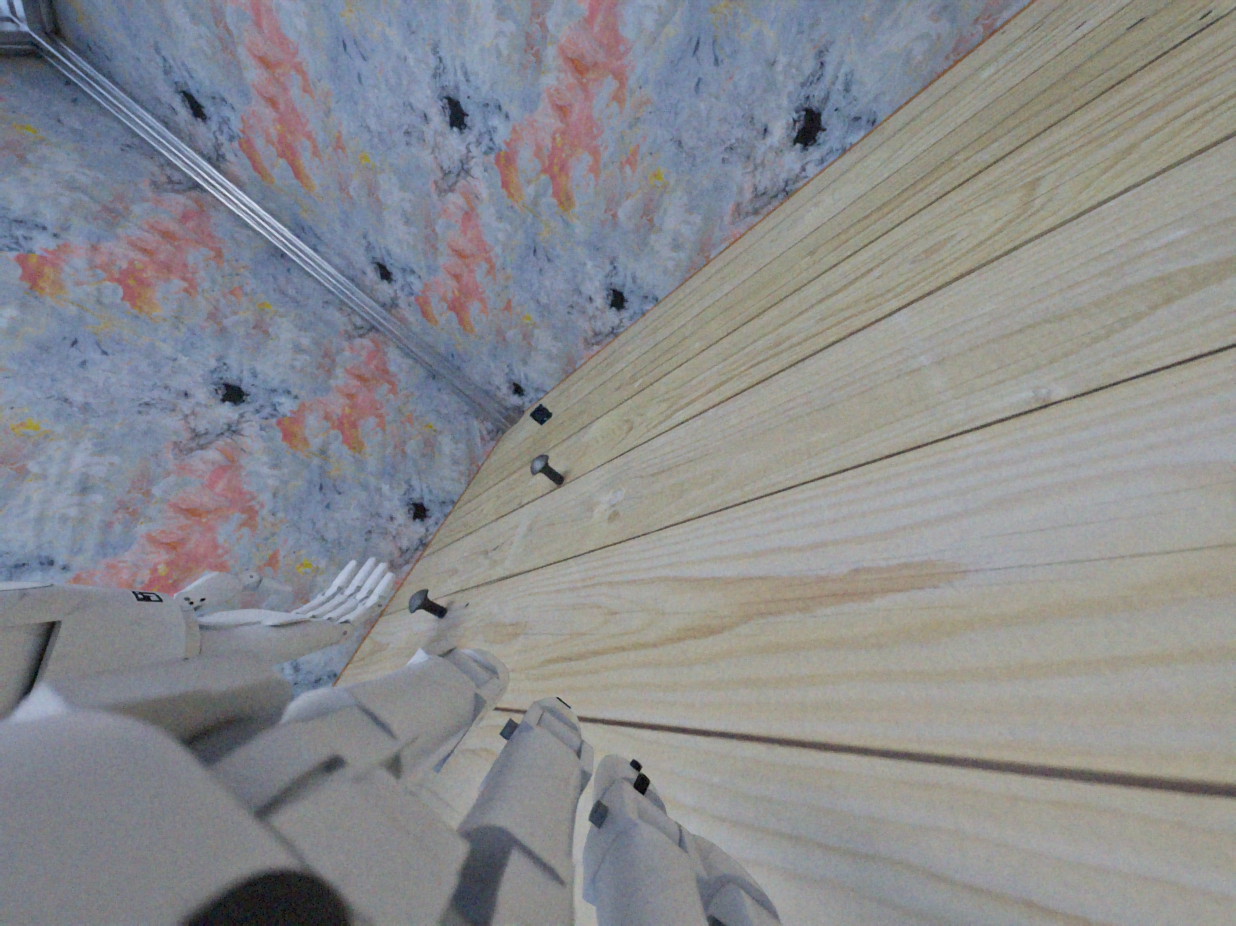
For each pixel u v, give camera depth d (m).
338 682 0.634
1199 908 0.074
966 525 0.144
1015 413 0.156
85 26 0.637
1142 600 0.103
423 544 0.818
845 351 0.258
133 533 0.545
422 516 0.837
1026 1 0.404
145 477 0.572
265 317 0.761
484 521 0.630
